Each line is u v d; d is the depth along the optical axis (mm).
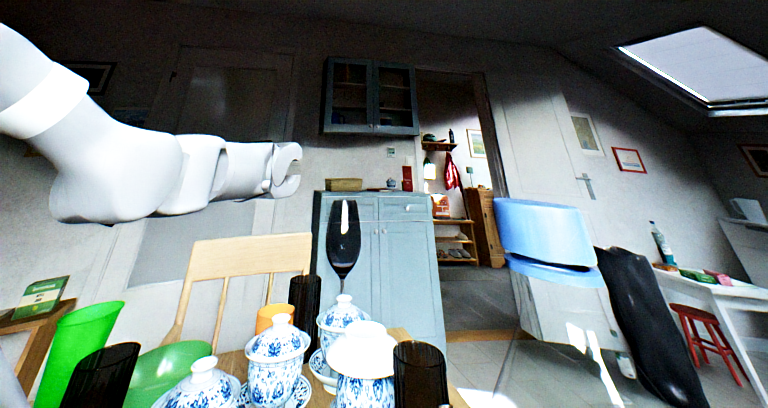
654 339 2390
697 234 3608
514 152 3342
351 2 3130
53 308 2119
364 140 3077
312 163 2878
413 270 2452
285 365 525
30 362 2010
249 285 2464
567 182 3268
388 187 2833
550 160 3342
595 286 129
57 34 2836
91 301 2272
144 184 301
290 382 525
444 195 4944
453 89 6052
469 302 3409
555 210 136
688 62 3542
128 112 2707
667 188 3748
